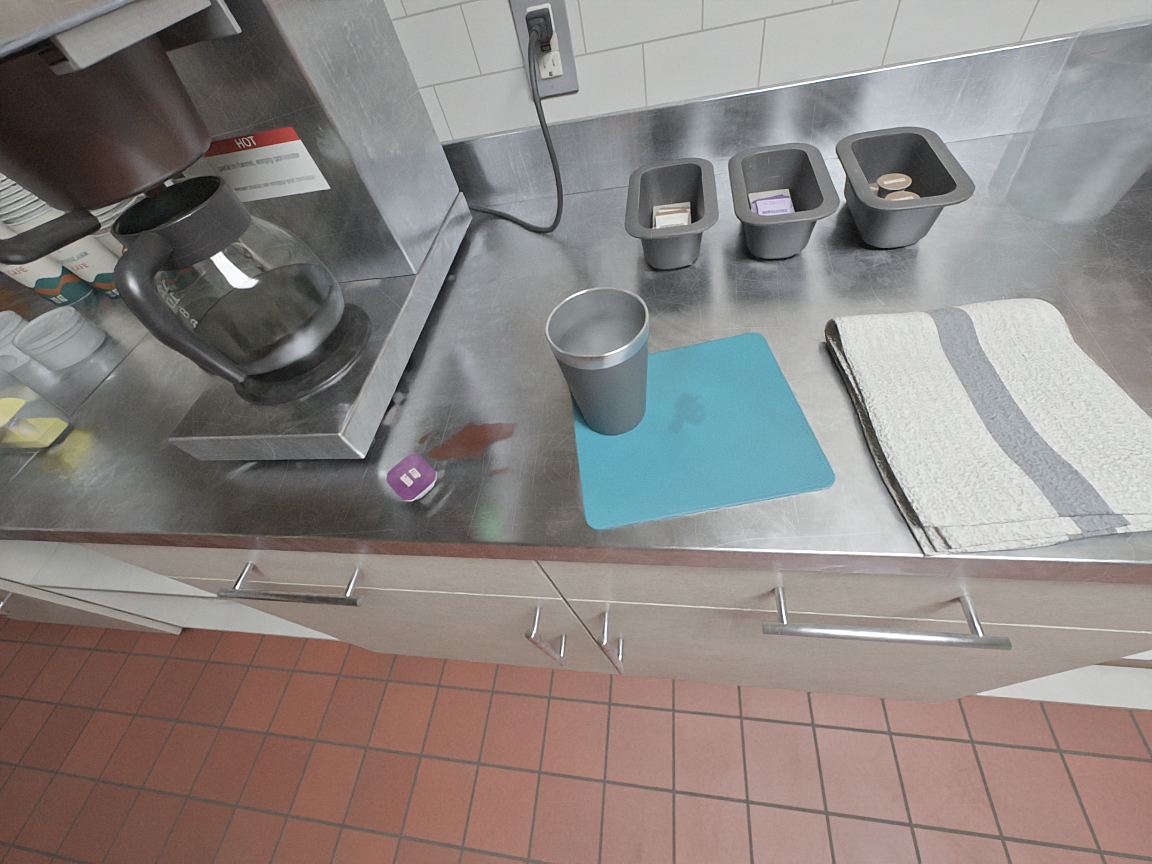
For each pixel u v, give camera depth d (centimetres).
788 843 90.6
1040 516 31.6
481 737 111.2
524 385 50.6
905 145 54.7
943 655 59.7
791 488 37.6
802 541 35.2
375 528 43.3
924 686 78.0
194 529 47.4
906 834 88.3
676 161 60.1
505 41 61.1
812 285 51.3
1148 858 81.0
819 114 61.3
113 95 29.9
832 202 48.7
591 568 46.2
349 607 74.7
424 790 107.1
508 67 63.5
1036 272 46.4
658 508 38.8
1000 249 49.1
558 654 69.1
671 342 50.2
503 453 45.7
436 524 42.3
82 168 30.9
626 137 66.0
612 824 97.3
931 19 55.1
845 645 60.8
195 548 55.6
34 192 32.4
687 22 57.6
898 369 40.7
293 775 114.1
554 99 66.0
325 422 45.0
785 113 61.6
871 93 58.9
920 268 49.7
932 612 46.2
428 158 60.7
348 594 53.2
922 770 93.1
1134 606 39.4
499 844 98.8
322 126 44.3
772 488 37.9
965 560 32.6
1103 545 31.3
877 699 101.2
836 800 92.9
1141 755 88.6
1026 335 40.6
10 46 22.5
